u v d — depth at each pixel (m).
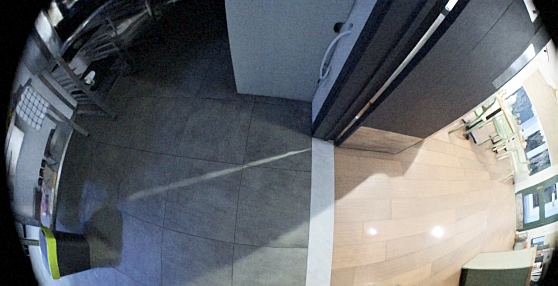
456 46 0.263
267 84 1.013
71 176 0.599
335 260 0.804
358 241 0.859
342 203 0.934
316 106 1.025
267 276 0.727
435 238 0.913
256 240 0.795
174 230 0.732
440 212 1.003
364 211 0.933
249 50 0.761
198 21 1.433
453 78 0.376
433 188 1.074
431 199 1.034
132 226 0.668
